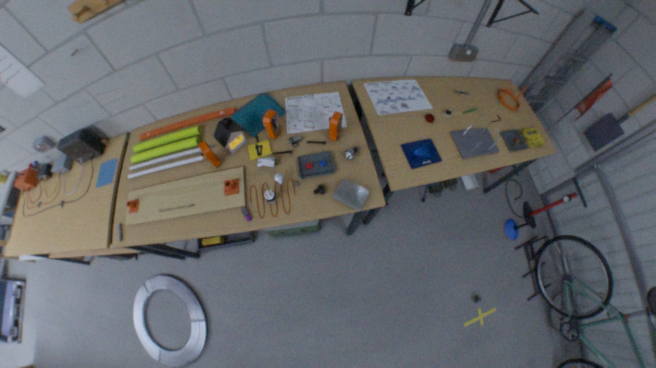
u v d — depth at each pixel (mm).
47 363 844
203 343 1147
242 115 949
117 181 848
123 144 916
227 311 1279
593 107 918
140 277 1323
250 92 1000
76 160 830
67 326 1043
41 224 709
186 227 754
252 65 860
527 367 1005
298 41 801
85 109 709
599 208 990
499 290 1300
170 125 936
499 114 1000
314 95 1003
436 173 848
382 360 1157
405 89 1032
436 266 1405
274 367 1136
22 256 1069
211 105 992
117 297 1233
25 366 726
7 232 1316
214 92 937
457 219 1538
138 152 892
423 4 689
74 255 944
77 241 695
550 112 1331
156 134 922
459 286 1338
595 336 877
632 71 577
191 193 797
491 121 969
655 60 431
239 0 583
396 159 871
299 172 846
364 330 1247
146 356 1072
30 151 718
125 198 794
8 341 739
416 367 1121
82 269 1285
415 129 933
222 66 821
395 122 945
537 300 1228
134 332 1138
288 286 1364
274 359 1160
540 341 1079
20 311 960
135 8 462
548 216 1521
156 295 1280
